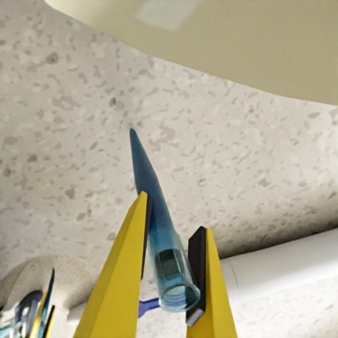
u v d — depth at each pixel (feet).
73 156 0.717
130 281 0.490
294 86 0.208
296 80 0.207
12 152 0.698
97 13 0.232
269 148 0.766
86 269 0.664
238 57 0.210
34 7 0.611
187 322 0.538
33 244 0.779
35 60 0.642
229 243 0.845
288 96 0.210
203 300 0.538
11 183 0.721
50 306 0.584
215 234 0.830
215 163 0.763
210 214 0.808
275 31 0.200
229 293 0.815
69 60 0.650
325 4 0.192
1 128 0.679
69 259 0.646
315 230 0.863
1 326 0.566
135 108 0.697
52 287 0.597
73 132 0.699
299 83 0.207
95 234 0.789
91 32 0.637
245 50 0.208
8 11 0.608
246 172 0.781
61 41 0.636
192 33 0.213
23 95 0.662
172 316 0.905
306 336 0.995
